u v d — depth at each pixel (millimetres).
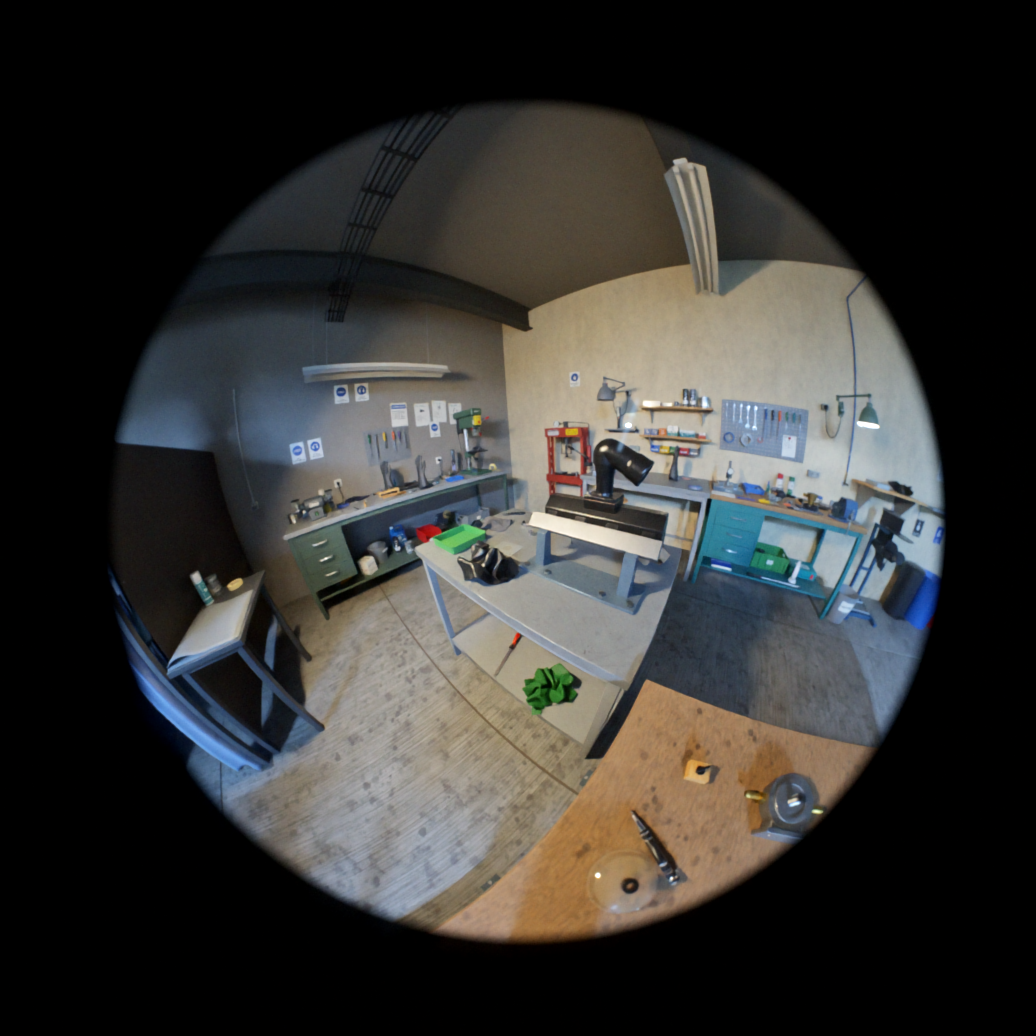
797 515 1054
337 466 2012
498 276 1833
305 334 1309
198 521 658
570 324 2442
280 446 1488
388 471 2223
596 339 2322
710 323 1429
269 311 910
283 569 1681
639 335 1979
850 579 985
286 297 970
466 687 1162
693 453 1967
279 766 413
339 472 2043
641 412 2333
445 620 1265
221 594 645
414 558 2332
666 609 1619
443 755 763
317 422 1729
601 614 620
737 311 1182
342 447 2007
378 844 286
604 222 963
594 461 761
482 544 923
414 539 2800
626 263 1486
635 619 582
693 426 1991
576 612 640
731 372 1508
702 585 1801
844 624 771
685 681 1013
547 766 724
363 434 2141
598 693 923
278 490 1558
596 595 685
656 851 85
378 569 2119
